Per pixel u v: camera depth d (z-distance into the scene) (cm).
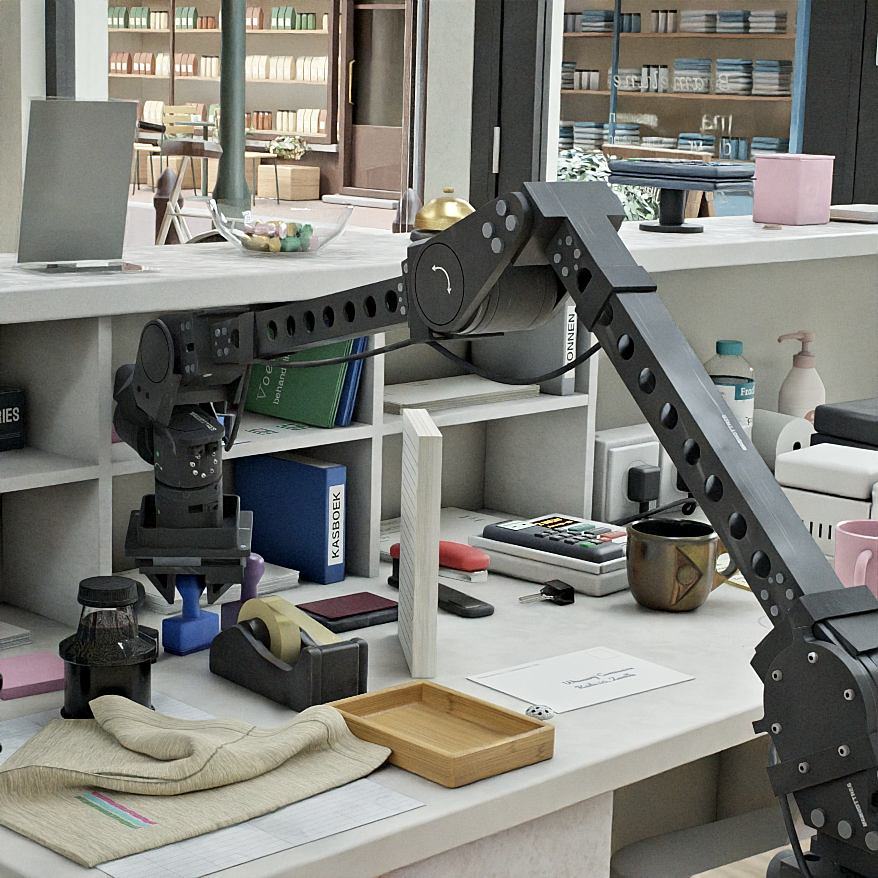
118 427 169.4
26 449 178.3
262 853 127.9
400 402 202.5
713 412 114.9
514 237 121.4
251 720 154.1
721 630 183.2
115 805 134.1
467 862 140.8
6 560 184.6
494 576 200.5
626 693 163.1
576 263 120.9
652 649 176.5
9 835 129.8
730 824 219.8
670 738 153.7
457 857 140.0
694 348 256.8
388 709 154.7
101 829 129.8
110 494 173.7
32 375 178.2
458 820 137.1
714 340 259.6
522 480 227.2
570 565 194.8
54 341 175.1
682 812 270.5
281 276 182.1
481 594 193.4
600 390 244.3
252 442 184.8
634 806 262.3
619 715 157.9
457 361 129.5
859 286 282.4
